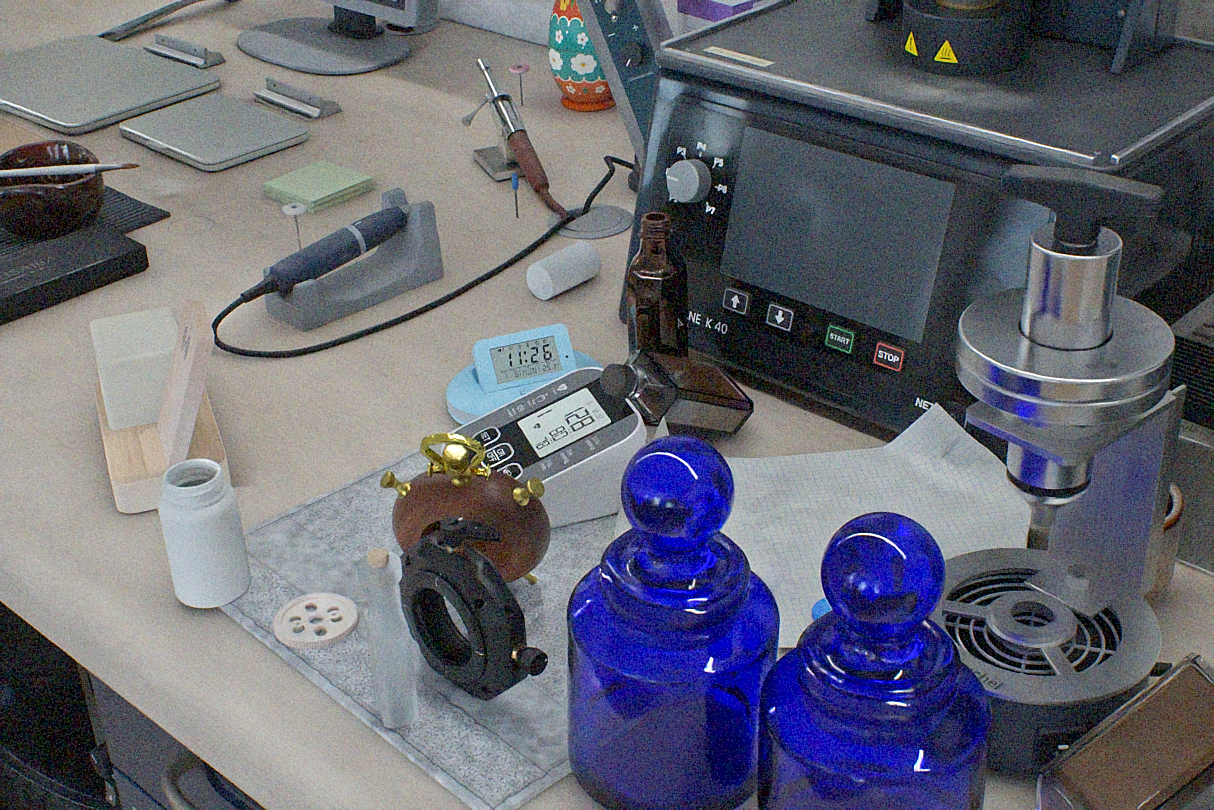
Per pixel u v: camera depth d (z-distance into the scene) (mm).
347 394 1264
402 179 1643
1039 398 774
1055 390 768
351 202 1595
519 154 1588
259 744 928
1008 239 1072
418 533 982
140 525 1116
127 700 1030
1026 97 1139
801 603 1005
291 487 1151
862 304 1155
